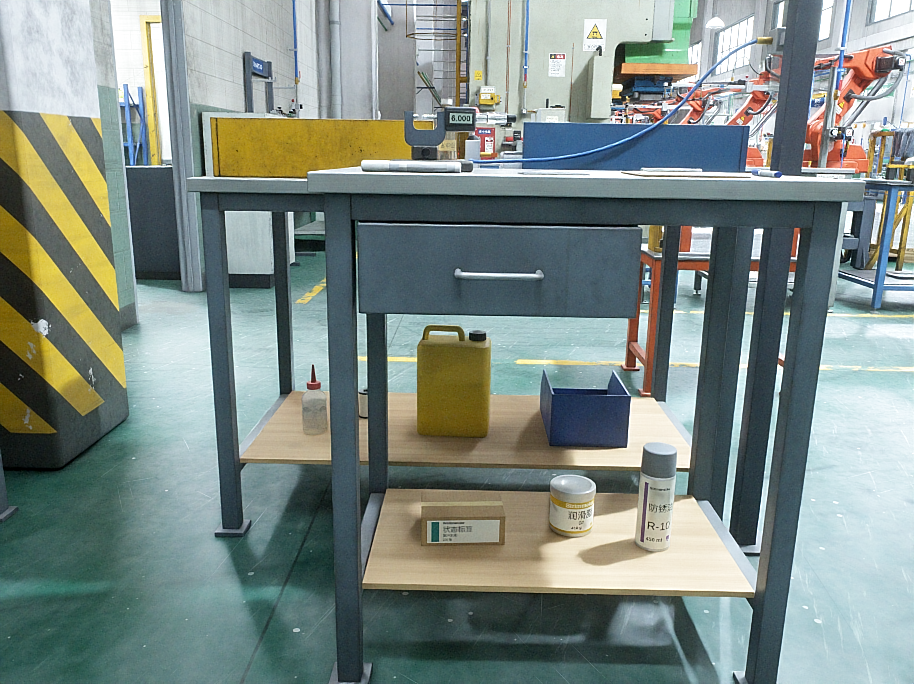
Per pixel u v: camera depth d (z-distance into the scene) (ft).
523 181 3.510
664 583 4.300
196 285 16.203
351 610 4.153
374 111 28.697
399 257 3.632
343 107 28.409
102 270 7.767
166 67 15.126
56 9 6.824
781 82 5.154
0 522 6.095
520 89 22.634
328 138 5.477
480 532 4.663
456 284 3.660
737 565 4.505
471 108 3.895
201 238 16.208
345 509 4.004
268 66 20.771
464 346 6.285
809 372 3.780
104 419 7.870
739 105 93.131
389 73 47.018
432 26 66.657
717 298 5.088
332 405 3.863
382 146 5.485
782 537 4.003
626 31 22.191
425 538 4.655
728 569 4.458
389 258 3.634
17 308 6.670
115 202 12.274
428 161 3.828
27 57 6.396
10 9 6.150
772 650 4.171
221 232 5.422
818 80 71.380
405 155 5.498
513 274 3.507
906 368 11.082
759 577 4.167
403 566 4.434
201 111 16.065
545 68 22.478
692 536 4.841
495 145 23.043
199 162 16.004
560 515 4.802
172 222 17.295
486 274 3.507
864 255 20.978
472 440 6.409
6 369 6.810
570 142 5.457
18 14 6.259
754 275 15.681
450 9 124.893
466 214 3.616
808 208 3.583
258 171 5.543
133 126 28.225
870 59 20.384
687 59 22.897
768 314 5.426
